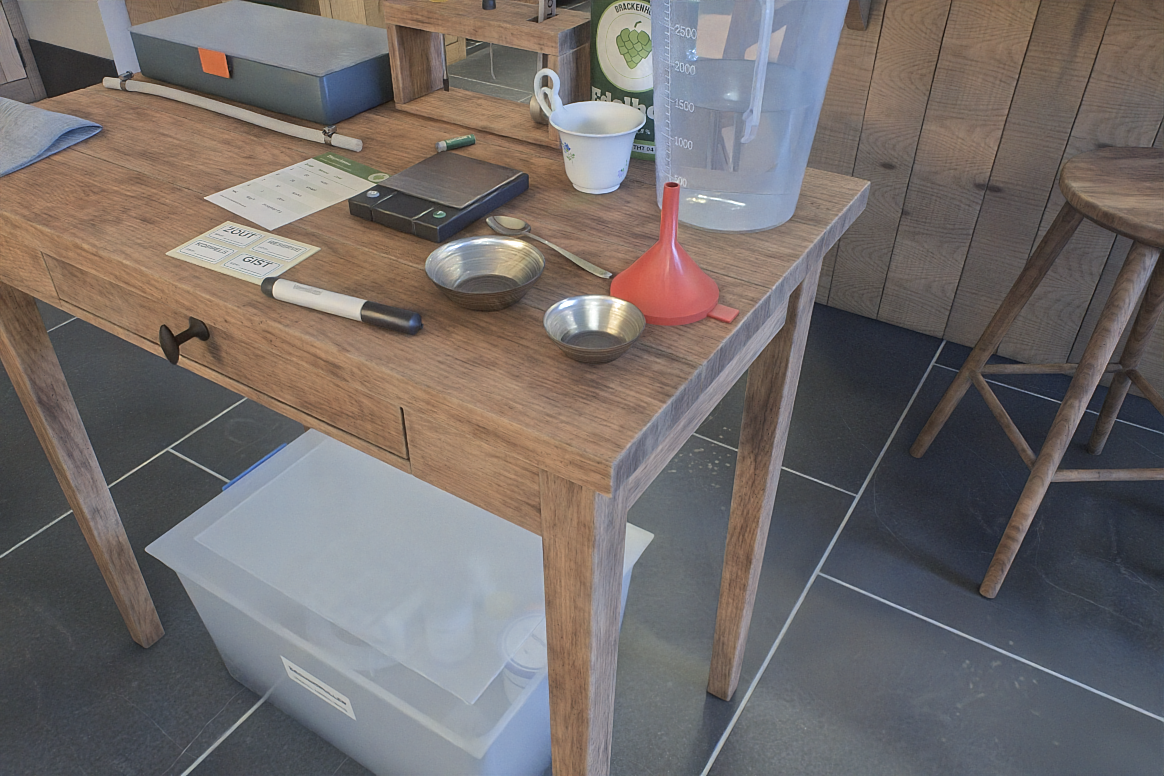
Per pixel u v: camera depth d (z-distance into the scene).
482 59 3.871
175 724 1.295
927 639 1.419
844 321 2.175
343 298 0.669
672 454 0.757
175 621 1.443
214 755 1.256
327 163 0.913
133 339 0.893
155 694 1.335
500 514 0.700
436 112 1.014
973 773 1.237
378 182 0.875
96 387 1.952
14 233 0.834
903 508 1.656
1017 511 1.412
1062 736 1.283
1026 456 1.416
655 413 0.584
